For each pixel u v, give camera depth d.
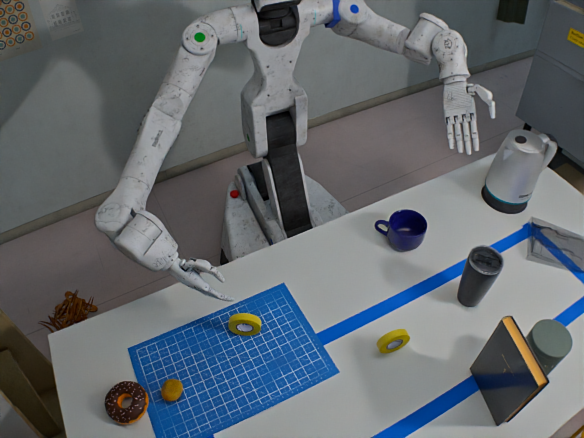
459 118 1.069
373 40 1.335
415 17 2.744
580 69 1.556
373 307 1.166
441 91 3.223
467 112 1.054
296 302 1.181
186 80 1.155
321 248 1.312
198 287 0.995
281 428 0.953
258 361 1.066
